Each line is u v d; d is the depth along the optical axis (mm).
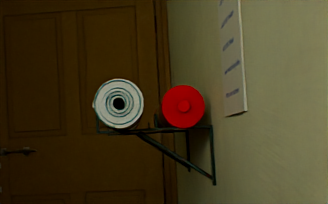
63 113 3691
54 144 3676
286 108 699
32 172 3678
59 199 3667
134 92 1184
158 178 3618
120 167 3639
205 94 1450
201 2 1430
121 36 3681
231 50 1024
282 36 699
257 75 848
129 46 3674
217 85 1243
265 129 816
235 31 976
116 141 3649
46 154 3677
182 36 1972
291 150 686
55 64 3703
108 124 1178
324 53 552
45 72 3706
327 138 556
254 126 888
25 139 3691
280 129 733
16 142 3695
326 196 567
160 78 3688
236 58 981
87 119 3673
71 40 3700
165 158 3663
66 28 3706
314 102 590
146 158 3629
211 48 1302
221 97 1197
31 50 3719
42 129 3690
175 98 1316
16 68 3721
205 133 1491
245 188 987
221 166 1247
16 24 3734
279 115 734
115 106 1368
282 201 741
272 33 747
